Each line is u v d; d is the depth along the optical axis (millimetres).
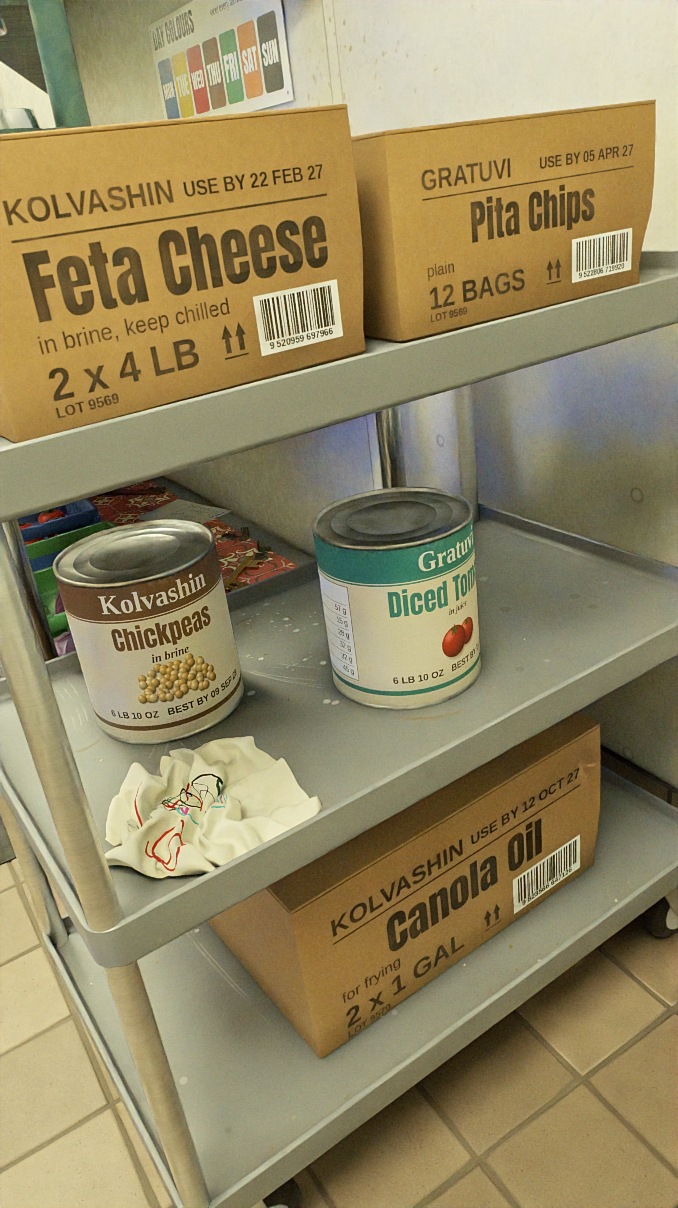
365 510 894
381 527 847
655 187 958
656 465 1083
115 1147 1028
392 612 825
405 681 859
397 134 672
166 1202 965
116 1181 993
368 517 875
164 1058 704
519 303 789
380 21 1238
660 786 1257
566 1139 973
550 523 1283
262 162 614
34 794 821
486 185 726
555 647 946
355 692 890
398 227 697
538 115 731
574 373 1147
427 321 741
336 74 1359
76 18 2133
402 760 800
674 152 926
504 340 662
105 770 842
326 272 670
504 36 1063
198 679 860
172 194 583
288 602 1125
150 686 843
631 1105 998
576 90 1003
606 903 1070
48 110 2517
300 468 1910
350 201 663
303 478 1914
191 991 1028
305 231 648
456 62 1143
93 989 1048
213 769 777
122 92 2049
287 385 570
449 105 1178
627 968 1163
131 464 528
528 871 1036
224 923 1045
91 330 579
